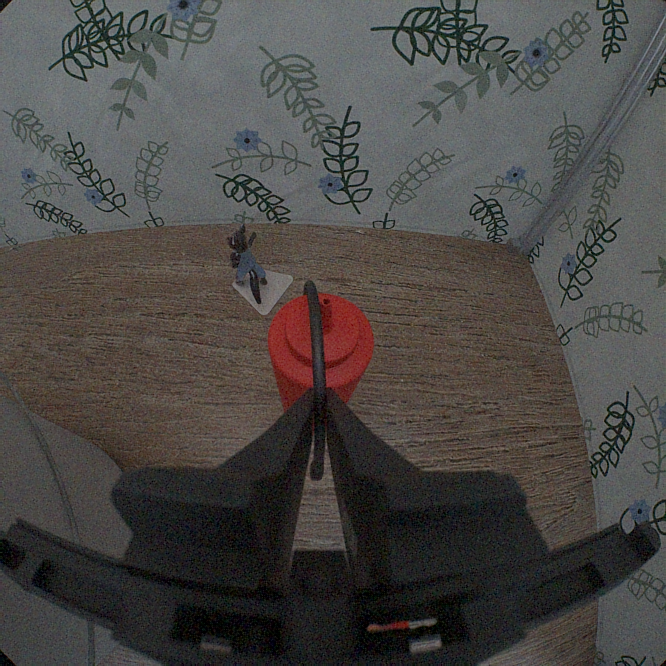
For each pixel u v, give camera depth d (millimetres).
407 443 287
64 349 284
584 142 261
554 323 381
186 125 258
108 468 203
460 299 378
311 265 376
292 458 78
